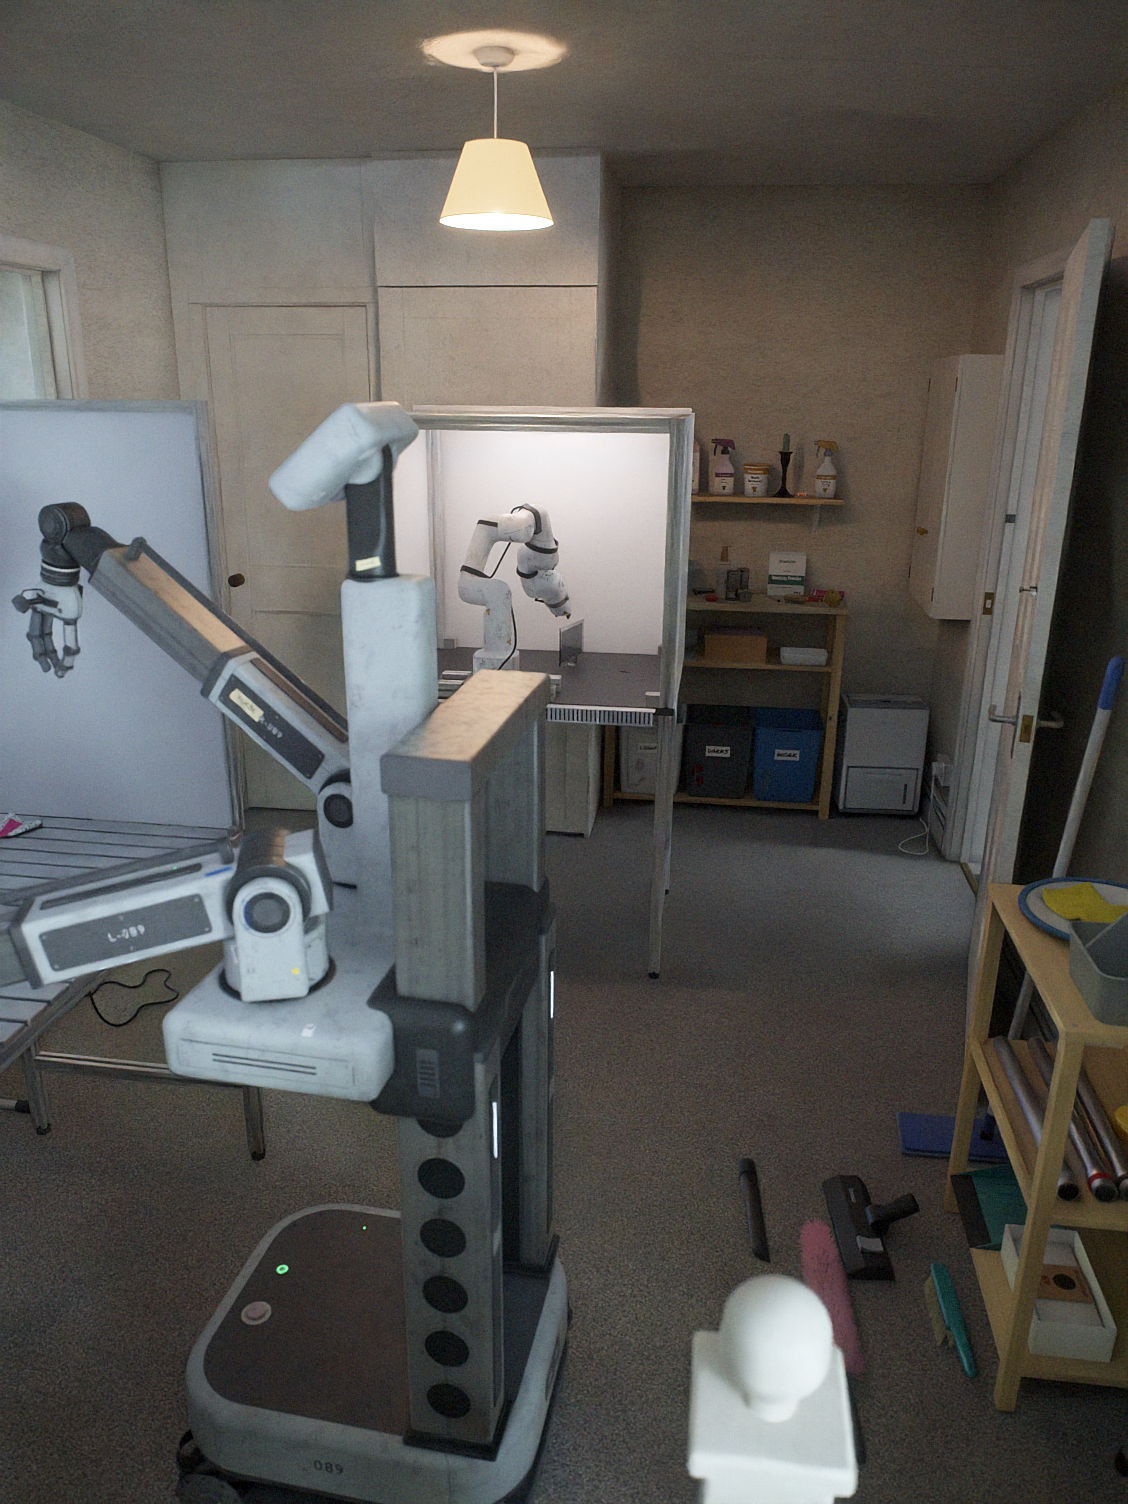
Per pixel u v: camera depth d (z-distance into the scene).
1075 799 2.080
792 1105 2.783
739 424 4.551
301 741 1.671
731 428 4.560
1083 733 2.788
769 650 4.726
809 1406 0.782
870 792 4.605
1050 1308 1.975
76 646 1.822
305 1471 1.620
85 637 2.250
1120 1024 1.702
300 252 3.950
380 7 2.309
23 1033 1.617
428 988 1.355
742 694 4.909
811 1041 3.058
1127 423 2.590
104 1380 1.985
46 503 2.170
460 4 2.287
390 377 3.946
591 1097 2.807
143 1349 2.051
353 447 1.274
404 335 3.897
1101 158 2.869
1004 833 2.543
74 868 2.141
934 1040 3.068
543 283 3.775
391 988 1.384
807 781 4.618
